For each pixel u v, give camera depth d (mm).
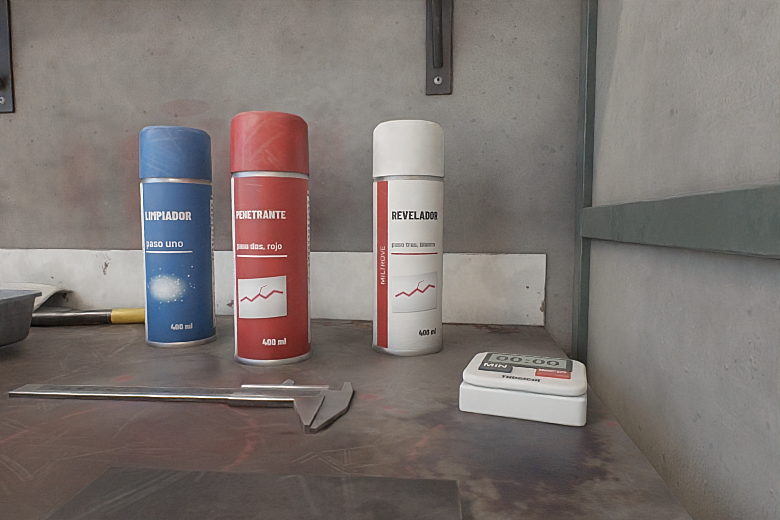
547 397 280
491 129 547
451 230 562
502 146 546
